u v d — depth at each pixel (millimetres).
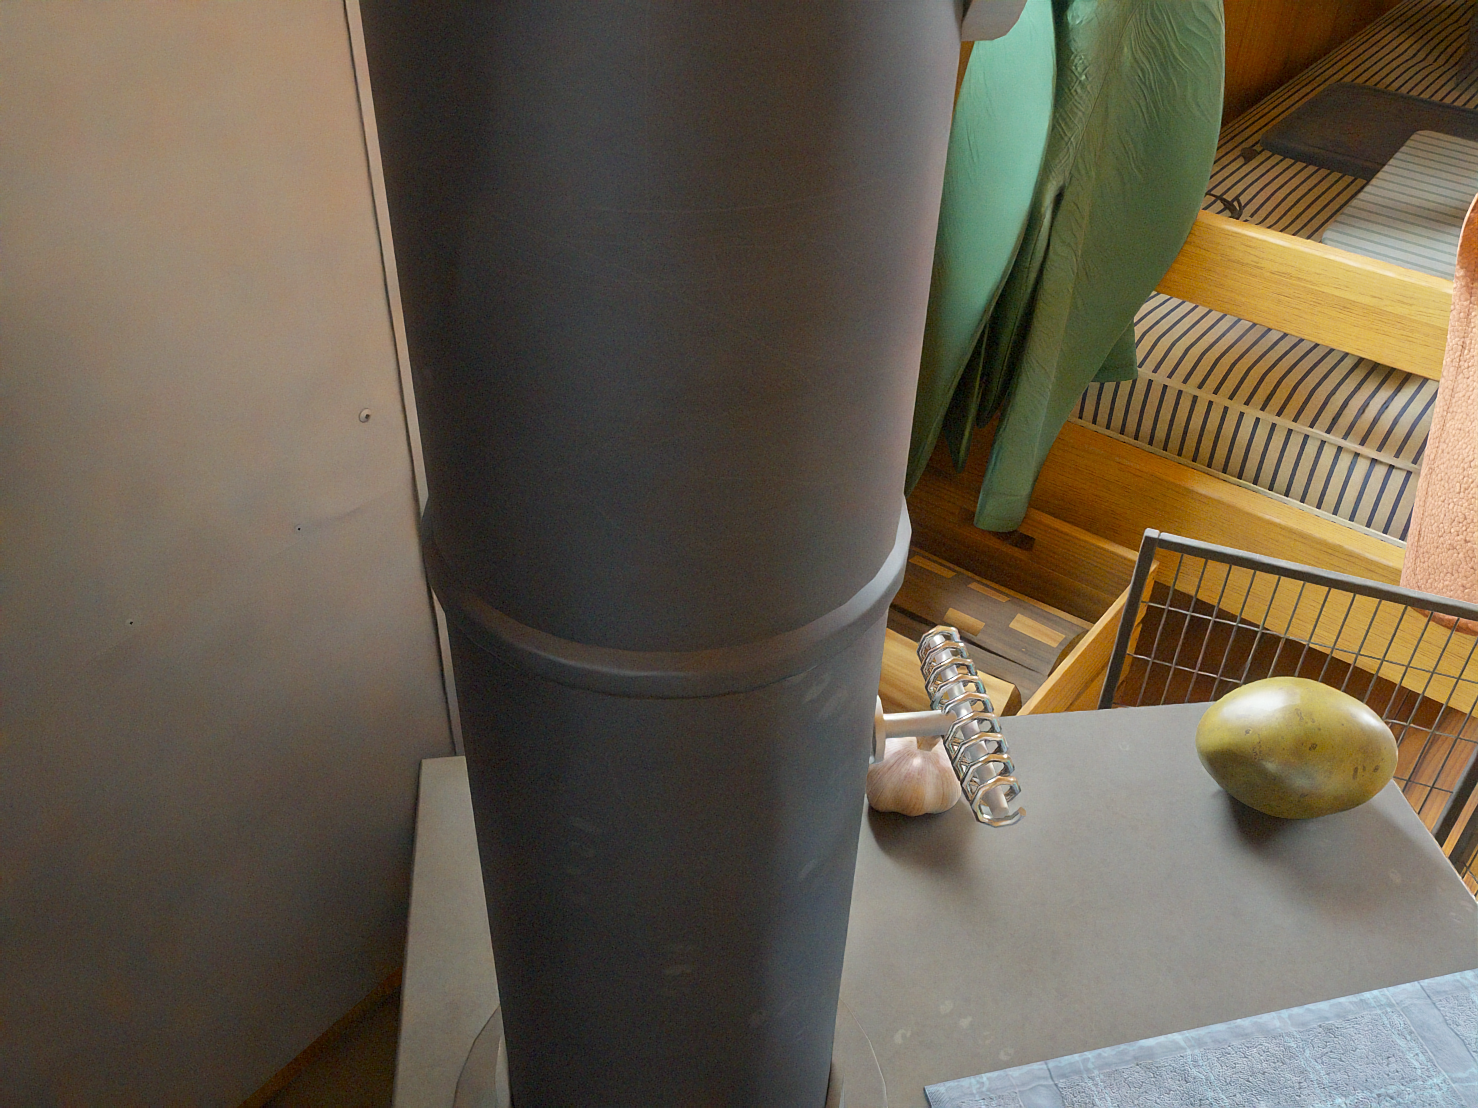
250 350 838
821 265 266
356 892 1156
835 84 244
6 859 847
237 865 1022
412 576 1050
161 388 797
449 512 324
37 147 683
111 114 706
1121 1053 584
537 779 358
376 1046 1274
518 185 252
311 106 803
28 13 653
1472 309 1170
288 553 935
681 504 291
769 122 242
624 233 252
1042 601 1593
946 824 690
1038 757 729
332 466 932
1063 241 1297
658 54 232
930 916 644
